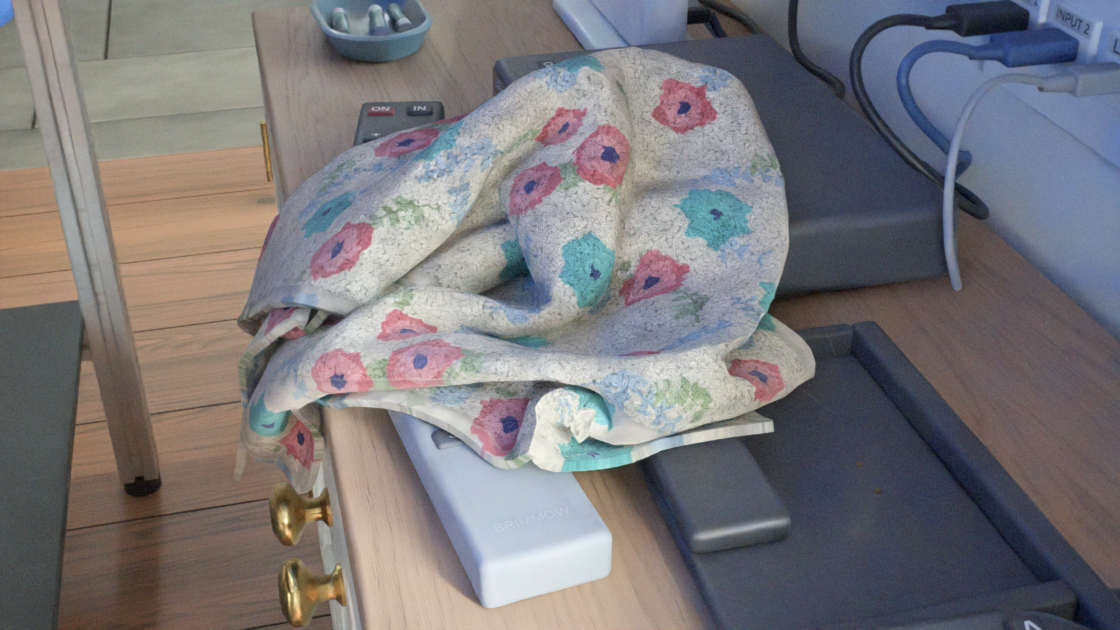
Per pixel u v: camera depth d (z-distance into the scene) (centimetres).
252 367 60.1
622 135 56.8
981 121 71.5
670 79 61.1
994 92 69.9
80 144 120.6
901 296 61.5
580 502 45.7
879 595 43.2
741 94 60.2
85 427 153.2
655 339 52.1
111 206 200.9
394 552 46.6
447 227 57.4
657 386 46.4
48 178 209.2
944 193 57.4
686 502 45.5
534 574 43.9
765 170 58.4
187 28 268.3
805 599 43.1
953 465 48.1
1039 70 64.7
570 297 53.5
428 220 57.0
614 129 56.7
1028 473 50.4
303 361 52.7
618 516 48.3
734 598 43.1
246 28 268.3
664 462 47.4
